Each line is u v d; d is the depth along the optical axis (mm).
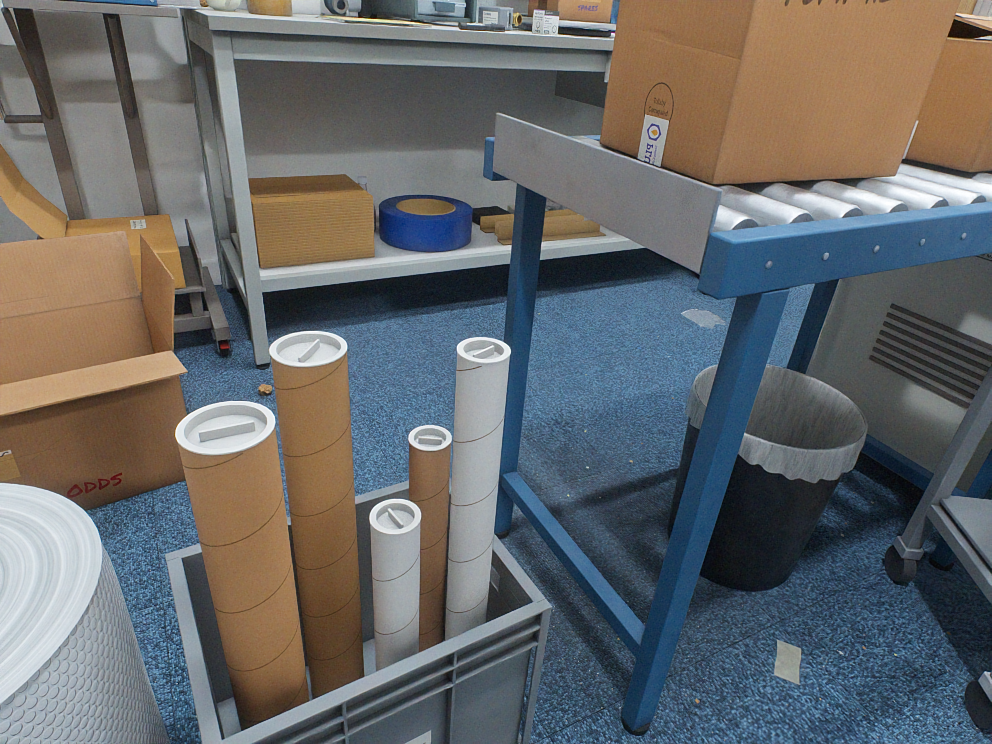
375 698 704
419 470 815
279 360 663
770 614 1210
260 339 1810
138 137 1896
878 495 1547
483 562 773
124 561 1213
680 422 1769
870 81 741
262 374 1836
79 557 579
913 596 1274
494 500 735
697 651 1127
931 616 1233
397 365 1935
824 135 751
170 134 2084
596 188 722
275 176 2294
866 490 1561
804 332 1528
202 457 527
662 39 753
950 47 894
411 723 772
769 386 1324
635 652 941
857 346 1532
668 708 1030
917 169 913
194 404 1681
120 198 2104
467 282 2554
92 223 1893
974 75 876
